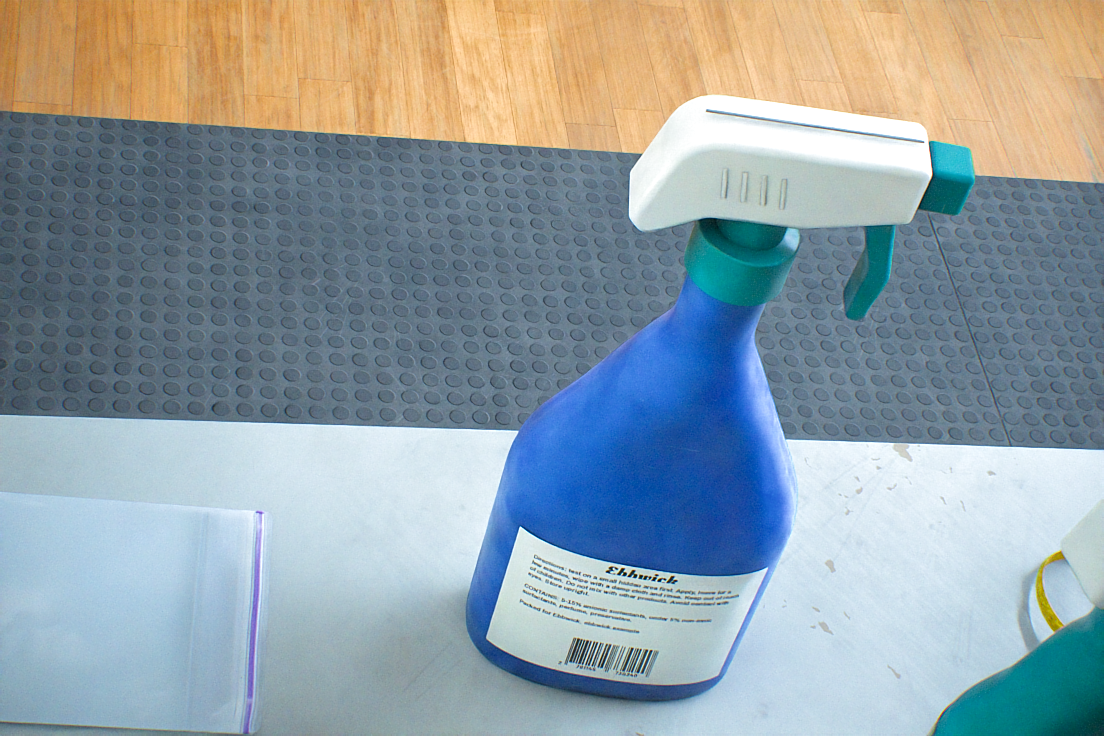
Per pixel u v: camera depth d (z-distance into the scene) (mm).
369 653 742
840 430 2089
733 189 579
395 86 2330
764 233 592
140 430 792
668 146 579
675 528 671
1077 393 2200
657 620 707
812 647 786
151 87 2244
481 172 2252
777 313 2191
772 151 568
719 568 686
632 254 2210
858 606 804
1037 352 2233
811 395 2116
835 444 863
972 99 2538
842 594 807
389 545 778
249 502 779
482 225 2193
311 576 761
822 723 762
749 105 580
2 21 2269
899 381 2157
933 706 778
